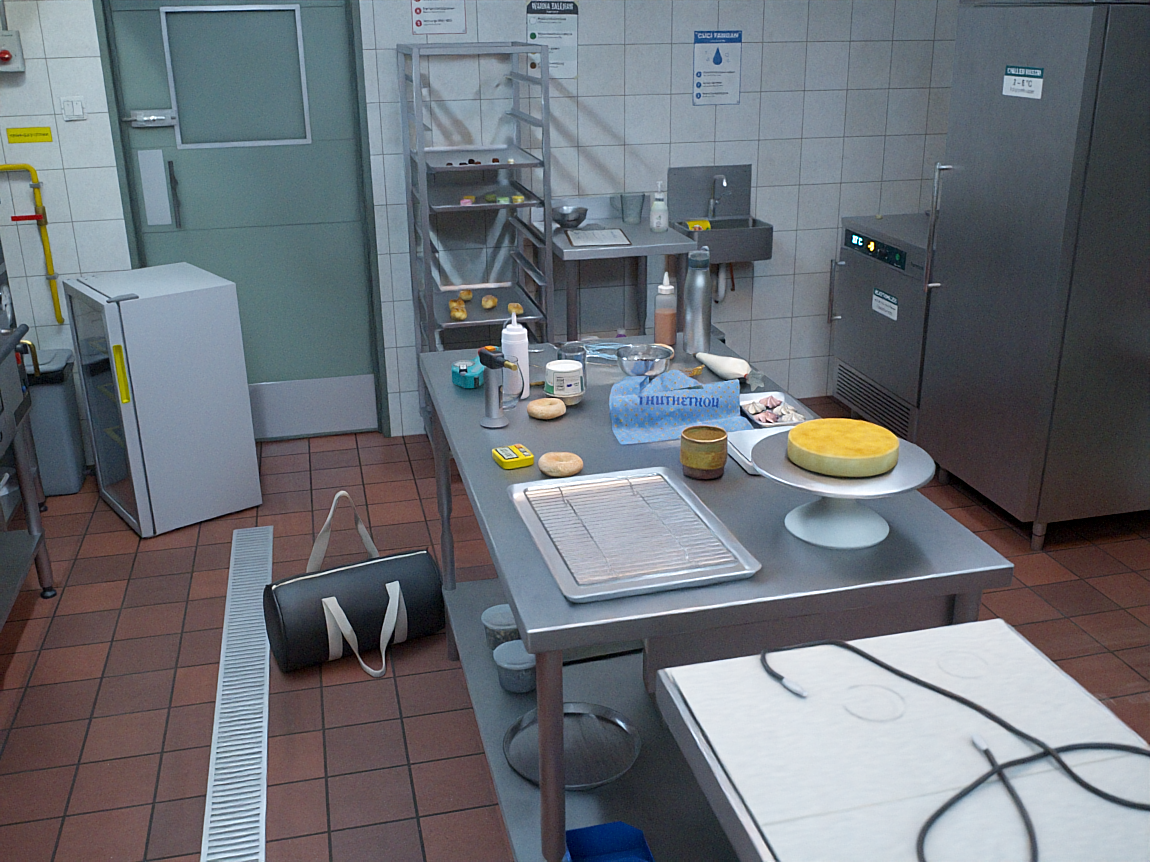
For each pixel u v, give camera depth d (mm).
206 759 2765
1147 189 3357
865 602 1720
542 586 1718
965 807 1229
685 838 2158
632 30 4515
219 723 2905
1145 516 4023
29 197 4191
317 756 2774
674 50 4583
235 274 4545
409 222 4485
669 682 1479
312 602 3079
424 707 2968
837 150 4903
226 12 4220
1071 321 3453
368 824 2539
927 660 1510
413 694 3026
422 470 4505
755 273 5011
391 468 4528
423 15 4303
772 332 5132
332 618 3085
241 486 4100
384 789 2654
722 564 1734
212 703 2992
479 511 1986
